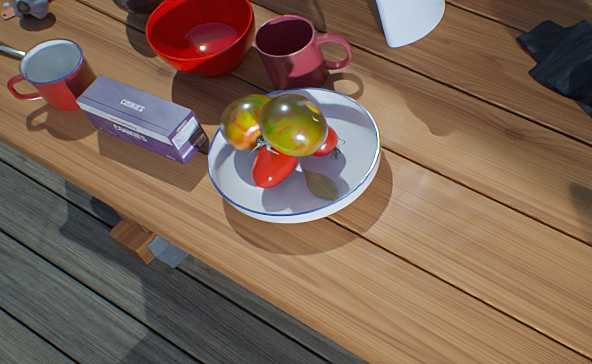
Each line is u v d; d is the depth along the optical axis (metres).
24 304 2.252
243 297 2.150
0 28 1.661
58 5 1.666
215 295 2.166
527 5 1.466
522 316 1.196
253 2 1.589
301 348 2.056
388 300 1.242
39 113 1.537
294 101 1.273
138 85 1.530
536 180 1.298
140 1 1.532
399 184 1.335
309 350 2.082
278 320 2.103
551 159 1.311
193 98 1.494
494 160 1.327
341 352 2.034
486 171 1.320
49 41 1.508
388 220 1.307
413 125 1.386
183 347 2.113
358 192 1.297
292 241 1.318
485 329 1.196
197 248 1.342
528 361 1.164
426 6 1.428
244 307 2.142
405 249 1.278
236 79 1.498
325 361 2.032
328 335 1.259
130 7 1.542
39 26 1.646
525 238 1.254
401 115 1.400
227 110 1.348
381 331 1.221
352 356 2.024
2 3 1.694
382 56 1.470
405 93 1.420
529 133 1.340
